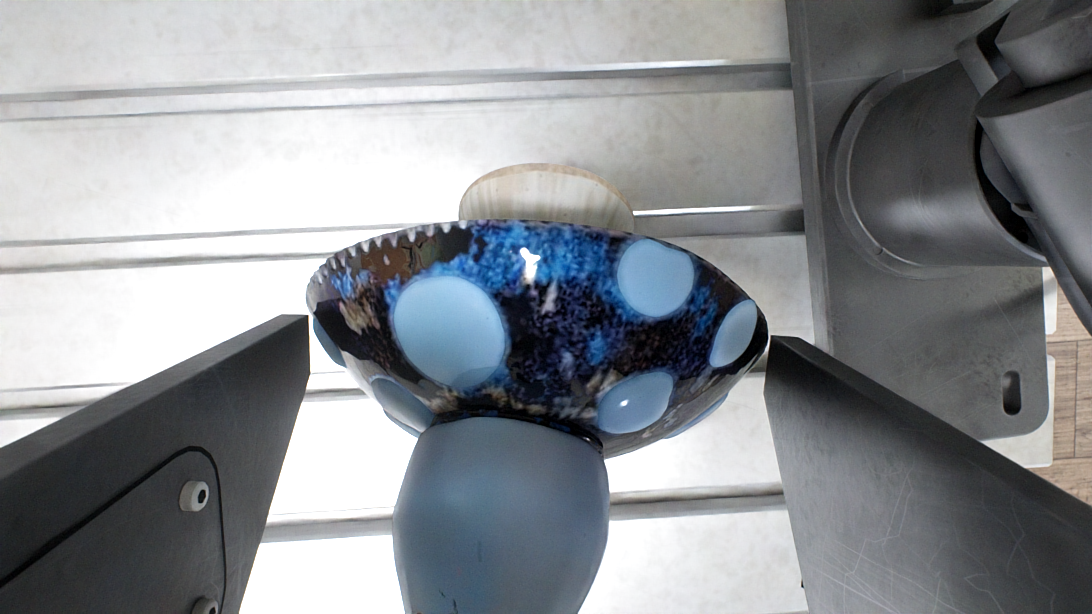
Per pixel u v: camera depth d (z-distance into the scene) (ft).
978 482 0.165
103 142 0.641
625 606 0.709
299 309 0.664
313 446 0.678
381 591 0.696
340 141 0.650
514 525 0.243
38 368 0.659
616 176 0.665
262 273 0.659
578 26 0.649
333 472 0.682
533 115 0.656
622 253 0.237
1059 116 0.294
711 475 0.699
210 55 0.637
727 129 0.665
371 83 0.665
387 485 0.685
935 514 0.182
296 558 0.689
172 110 0.678
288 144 0.648
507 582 0.240
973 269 0.634
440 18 0.643
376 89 0.685
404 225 0.664
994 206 0.485
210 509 0.228
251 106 0.681
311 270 0.661
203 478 0.222
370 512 0.728
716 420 0.693
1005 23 0.384
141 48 0.634
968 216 0.483
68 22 0.629
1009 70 0.421
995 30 0.418
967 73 0.439
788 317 0.686
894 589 0.200
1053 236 0.356
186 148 0.645
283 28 0.638
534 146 0.658
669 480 0.698
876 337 0.657
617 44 0.652
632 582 0.707
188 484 0.210
